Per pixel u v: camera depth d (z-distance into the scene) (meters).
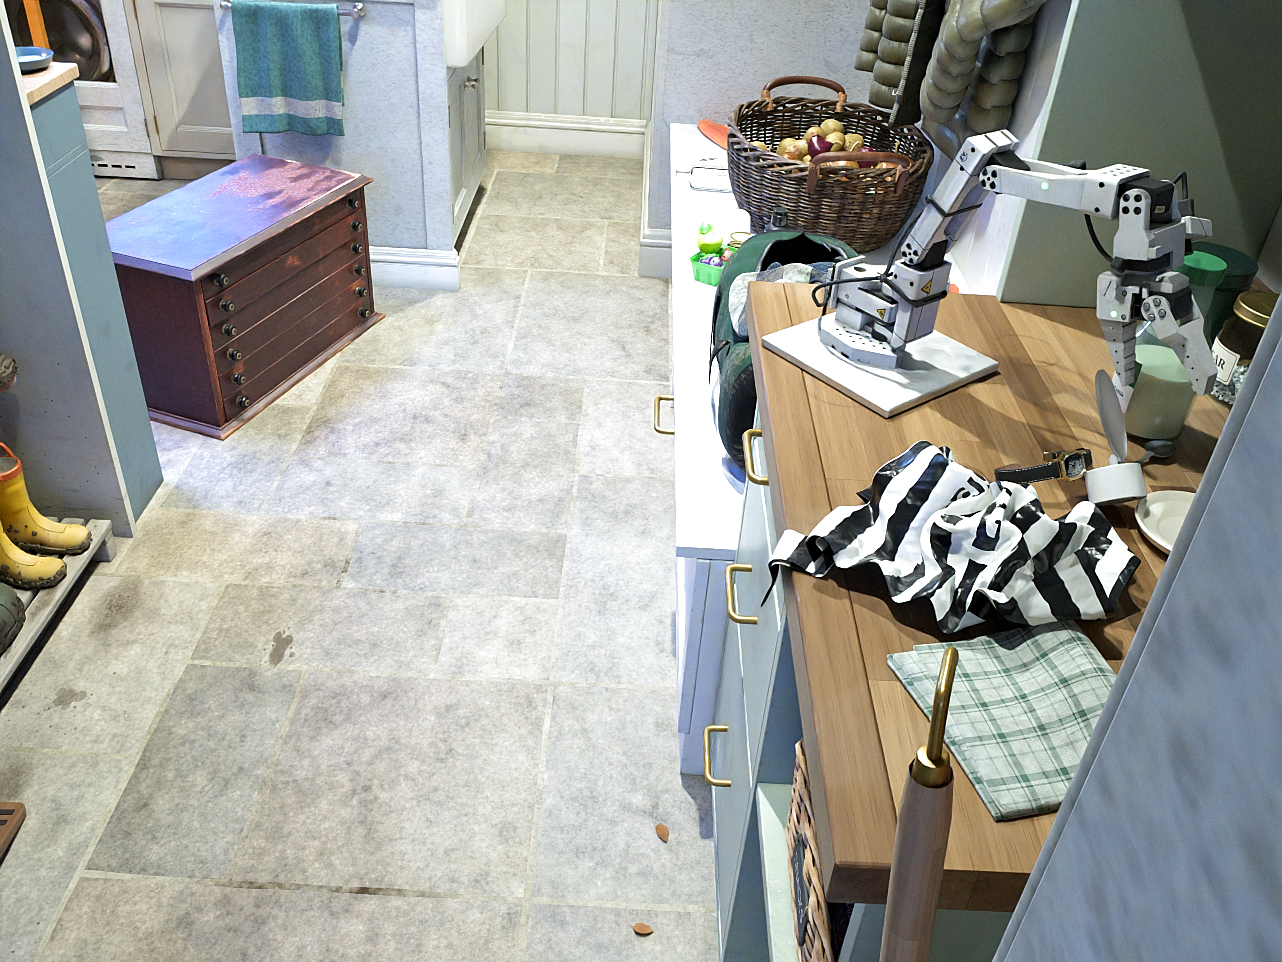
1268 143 1.176
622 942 1.555
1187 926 0.104
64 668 1.925
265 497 2.375
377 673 1.962
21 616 1.886
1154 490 0.978
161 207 2.601
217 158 3.811
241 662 1.964
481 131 3.720
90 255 2.012
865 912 0.681
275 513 2.330
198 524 2.283
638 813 1.743
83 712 1.845
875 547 0.875
